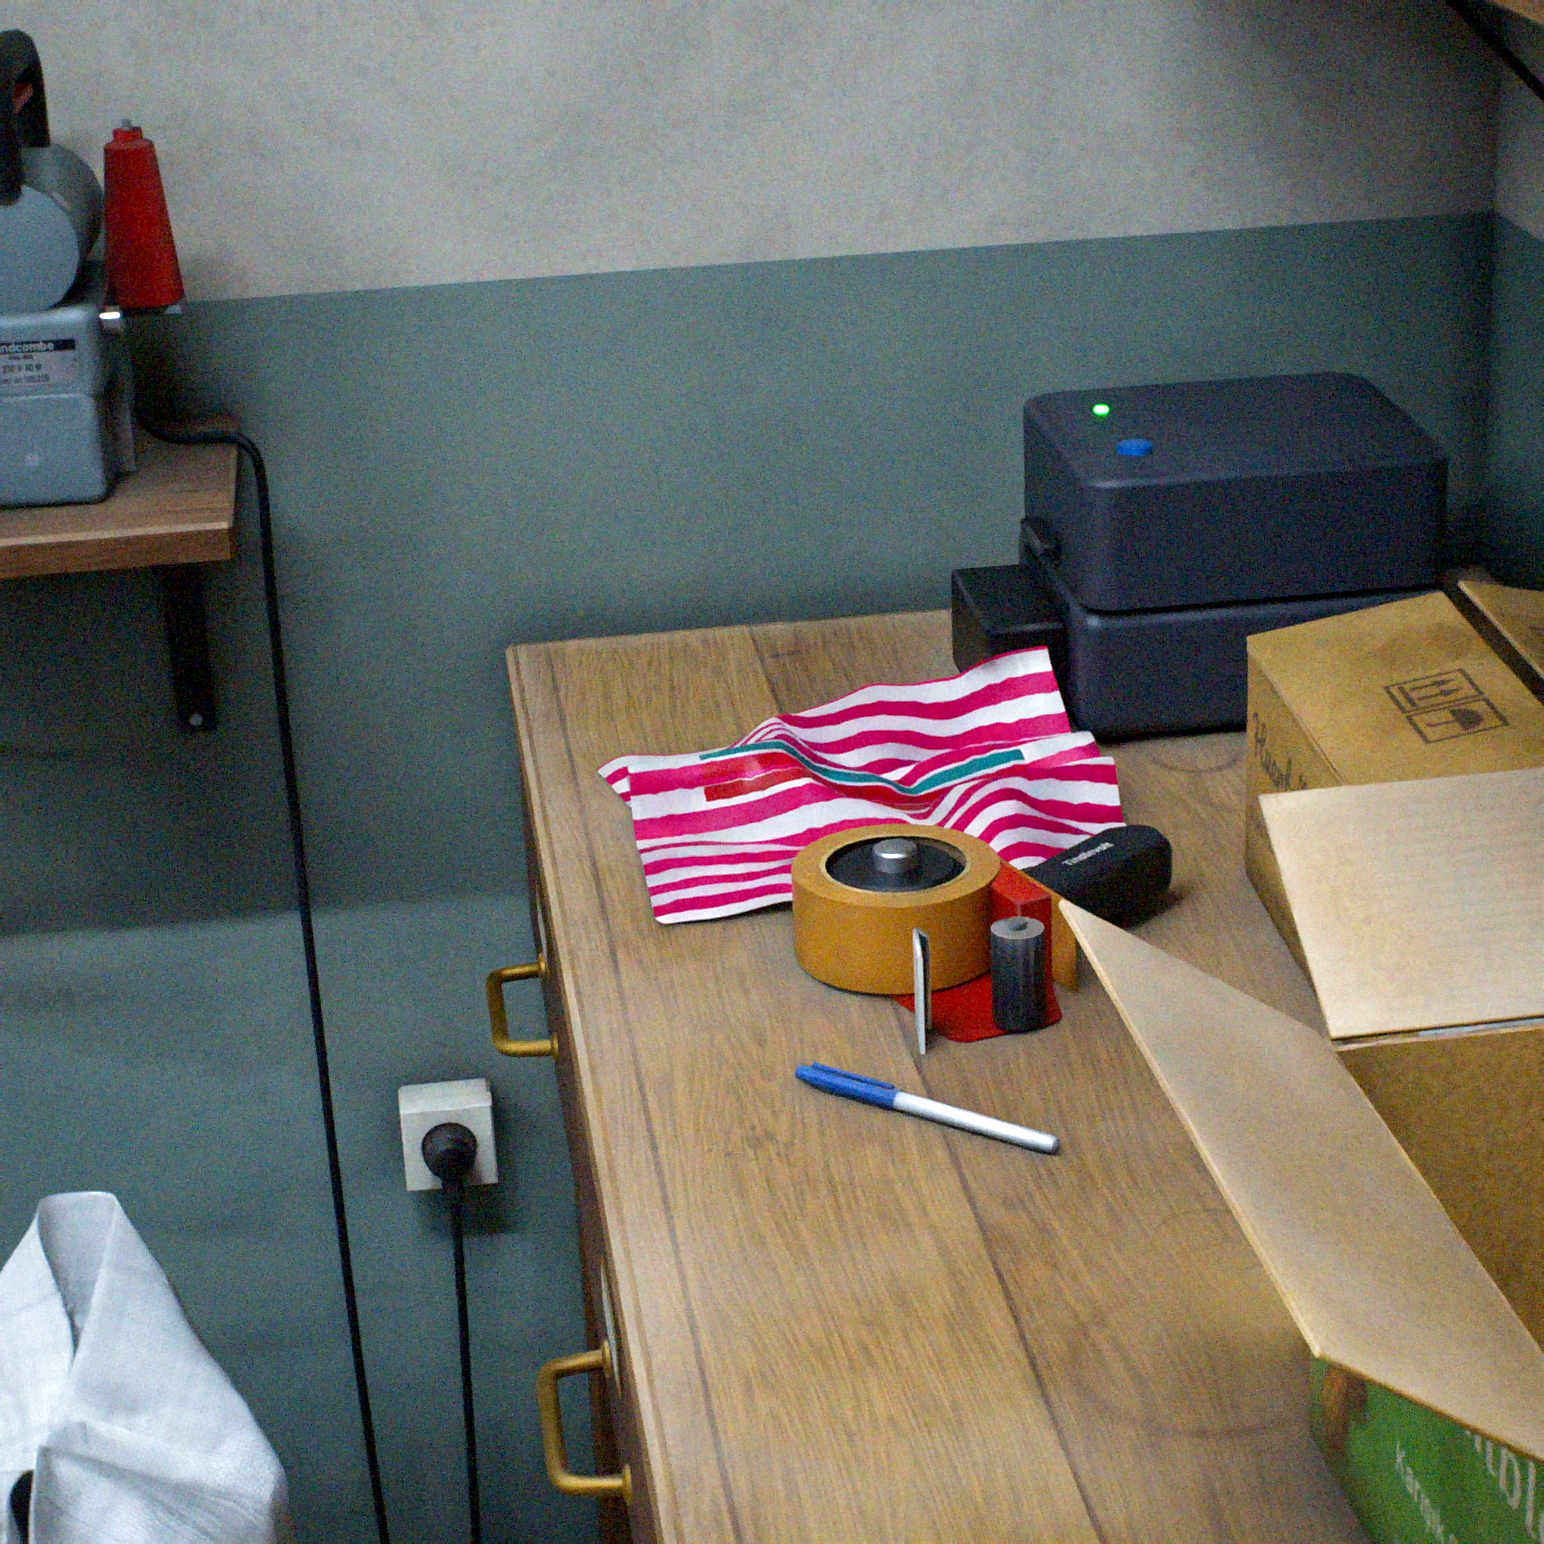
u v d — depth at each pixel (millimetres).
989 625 2018
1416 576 1994
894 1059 1639
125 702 2227
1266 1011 1237
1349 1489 1270
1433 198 2223
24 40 1963
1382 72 2187
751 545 2247
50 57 2067
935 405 2228
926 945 1642
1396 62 2186
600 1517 2417
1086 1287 1432
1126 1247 1462
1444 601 1764
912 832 1768
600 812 1946
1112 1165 1531
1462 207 2228
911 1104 1578
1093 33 2151
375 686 2246
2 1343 2073
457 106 2113
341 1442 2457
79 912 2277
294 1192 2376
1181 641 1988
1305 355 2251
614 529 2229
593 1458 2491
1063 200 2189
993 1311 1417
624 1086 1623
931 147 2164
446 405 2183
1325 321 2244
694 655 2189
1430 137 2207
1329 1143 1123
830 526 2249
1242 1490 1287
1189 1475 1298
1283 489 1962
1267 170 2200
